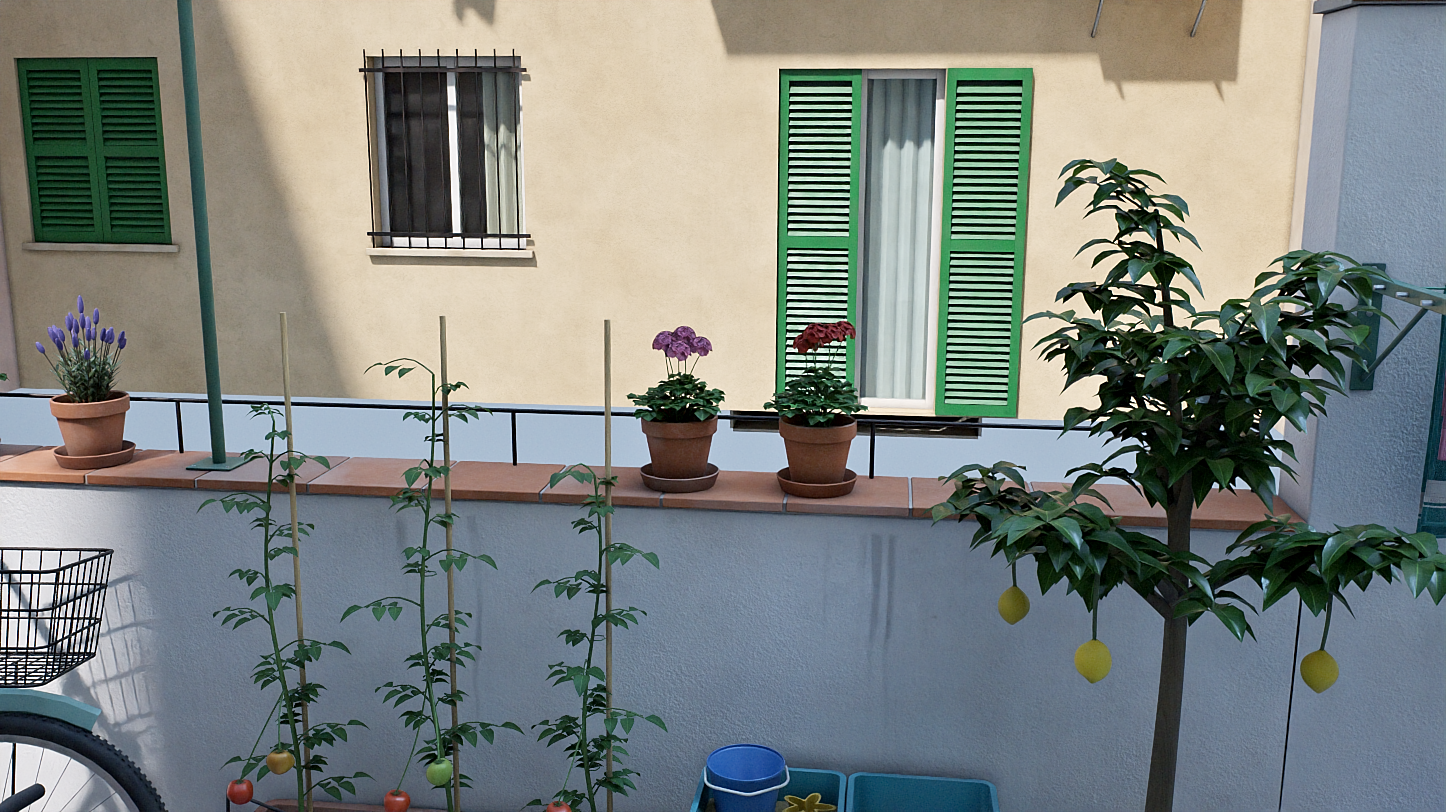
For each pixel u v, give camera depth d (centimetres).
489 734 255.3
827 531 257.5
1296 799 256.4
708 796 265.6
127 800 255.4
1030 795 263.2
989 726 261.4
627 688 269.7
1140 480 217.6
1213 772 257.4
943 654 259.6
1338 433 241.3
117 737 287.5
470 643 272.1
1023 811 264.1
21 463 282.9
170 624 280.2
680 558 262.5
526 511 264.7
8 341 889.5
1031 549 202.5
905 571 257.1
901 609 258.8
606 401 241.4
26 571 235.9
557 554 265.7
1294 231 768.3
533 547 266.0
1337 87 235.6
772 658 264.3
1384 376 238.2
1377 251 234.1
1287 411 192.1
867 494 261.5
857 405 261.9
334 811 280.5
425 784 280.1
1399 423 239.6
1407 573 183.6
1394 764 252.5
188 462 284.3
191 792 287.9
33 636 285.1
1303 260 212.3
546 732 255.1
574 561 265.5
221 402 279.6
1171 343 188.6
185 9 261.8
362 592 272.9
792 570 260.0
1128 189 211.5
